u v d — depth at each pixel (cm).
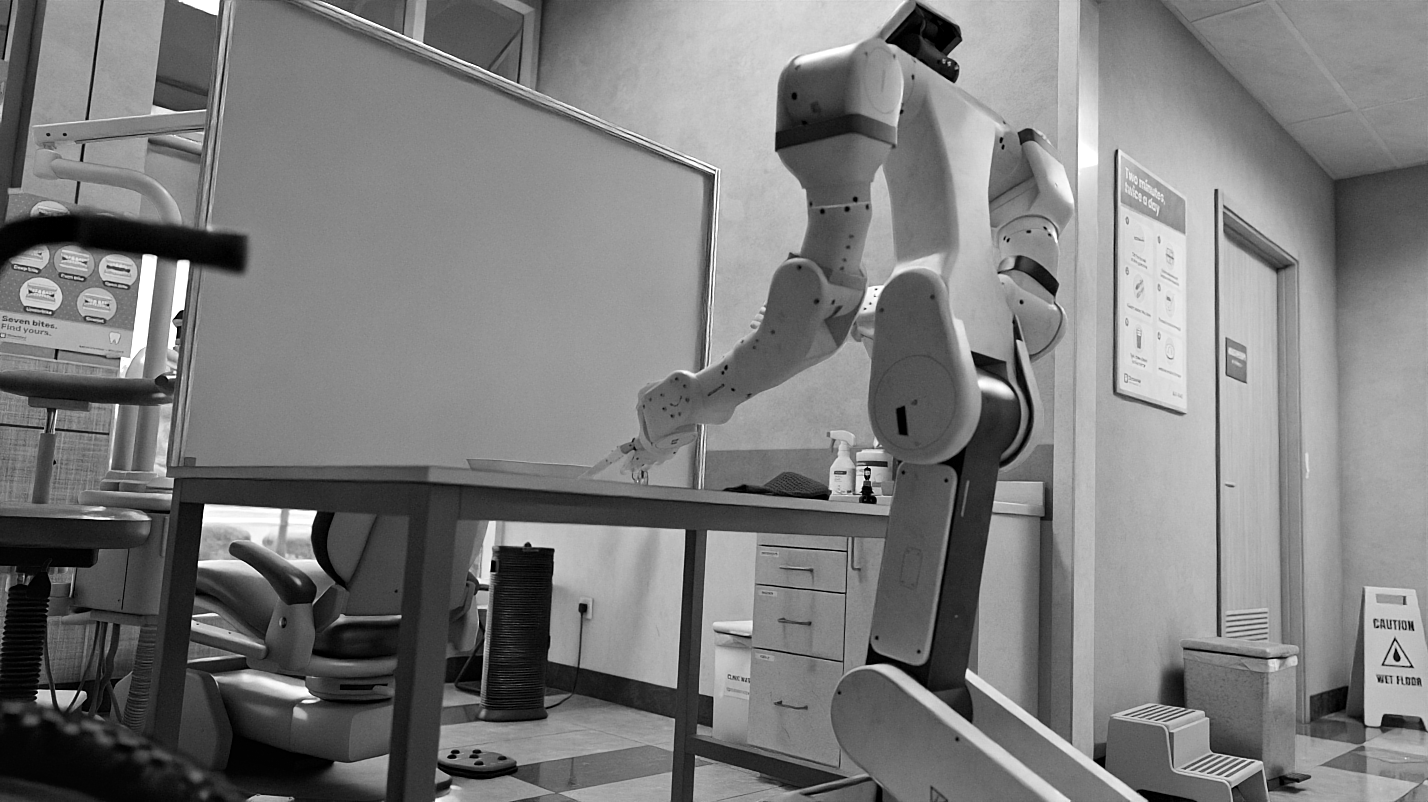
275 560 253.8
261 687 283.5
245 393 181.7
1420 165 505.2
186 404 172.5
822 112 131.9
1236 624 414.7
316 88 193.8
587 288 240.4
